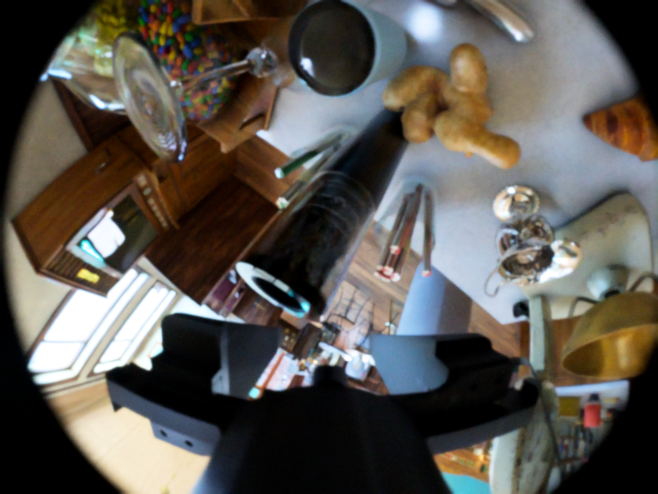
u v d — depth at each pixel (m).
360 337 4.691
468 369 0.055
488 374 0.053
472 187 0.253
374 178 0.141
